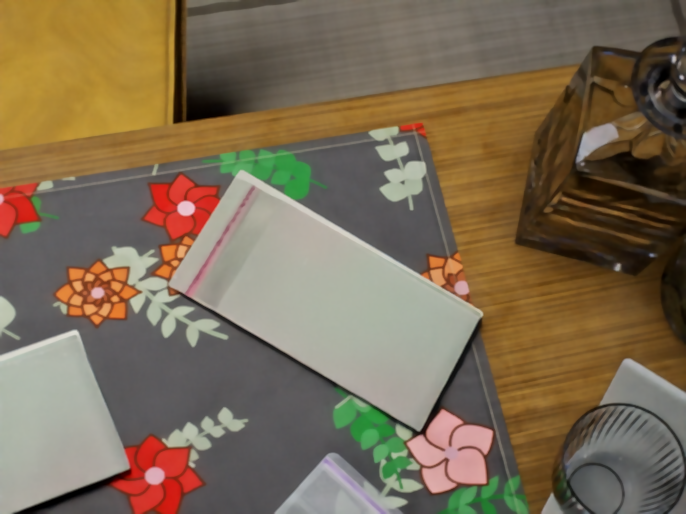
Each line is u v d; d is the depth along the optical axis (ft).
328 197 3.536
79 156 3.473
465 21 6.649
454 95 3.691
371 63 6.496
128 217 3.437
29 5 4.566
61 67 4.517
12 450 3.167
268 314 3.366
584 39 6.714
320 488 3.287
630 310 3.563
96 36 4.571
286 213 3.460
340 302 3.405
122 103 4.514
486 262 3.546
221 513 3.232
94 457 3.190
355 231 3.517
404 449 3.349
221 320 3.386
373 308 3.413
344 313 3.397
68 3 4.593
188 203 3.473
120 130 4.483
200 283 3.372
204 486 3.247
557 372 3.477
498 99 3.707
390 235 3.528
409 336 3.403
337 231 3.465
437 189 3.590
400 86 6.480
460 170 3.621
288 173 3.541
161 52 4.609
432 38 6.591
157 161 3.500
